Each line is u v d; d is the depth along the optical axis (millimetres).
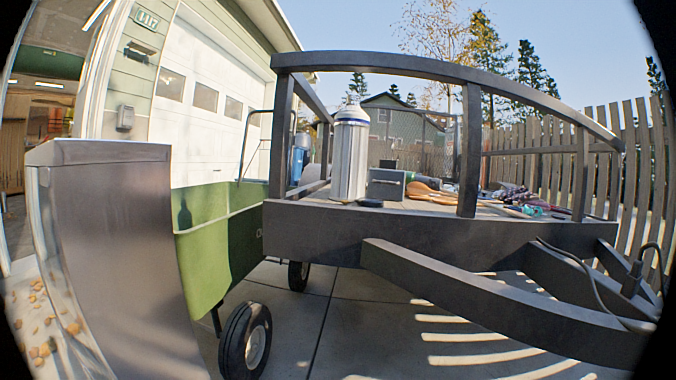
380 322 780
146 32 1041
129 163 138
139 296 142
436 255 387
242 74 3068
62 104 1692
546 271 270
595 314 80
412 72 363
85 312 69
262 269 1158
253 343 463
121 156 127
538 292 789
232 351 359
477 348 551
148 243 166
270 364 526
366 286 1072
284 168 460
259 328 507
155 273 173
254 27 2774
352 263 412
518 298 171
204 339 557
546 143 1164
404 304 904
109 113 930
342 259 414
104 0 905
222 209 1096
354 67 378
